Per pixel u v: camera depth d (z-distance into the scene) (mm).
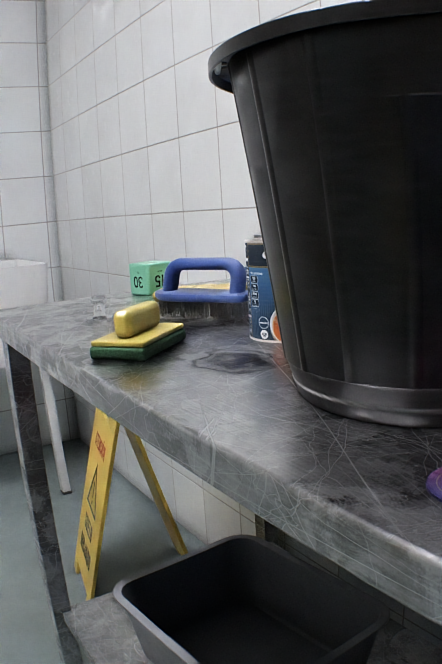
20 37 2452
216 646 1063
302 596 1086
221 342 717
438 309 373
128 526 1999
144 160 1823
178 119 1612
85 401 2673
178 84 1585
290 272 436
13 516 2080
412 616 1121
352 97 351
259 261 689
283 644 1056
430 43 319
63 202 2544
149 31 1681
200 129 1525
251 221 1399
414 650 1005
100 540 1476
